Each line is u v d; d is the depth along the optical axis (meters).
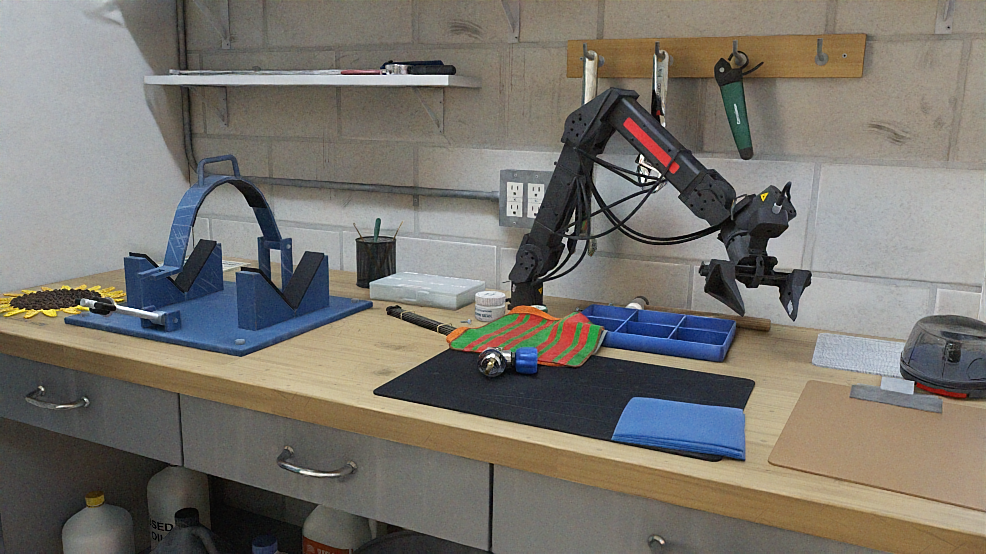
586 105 1.335
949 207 1.306
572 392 1.070
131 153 1.854
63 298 1.517
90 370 1.240
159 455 1.273
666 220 1.512
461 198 1.694
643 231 1.535
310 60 1.797
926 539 0.754
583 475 0.899
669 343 1.244
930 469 0.858
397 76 1.540
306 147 1.846
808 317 1.432
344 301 1.514
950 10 1.251
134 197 1.874
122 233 1.854
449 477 1.035
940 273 1.328
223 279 1.741
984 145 1.269
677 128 1.474
